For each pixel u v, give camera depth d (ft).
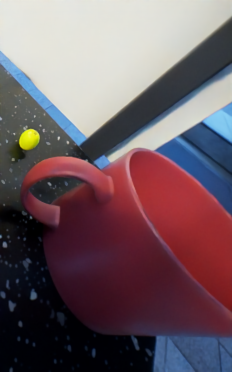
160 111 0.760
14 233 0.494
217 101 0.715
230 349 2.652
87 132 1.083
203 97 0.739
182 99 0.782
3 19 1.396
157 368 2.230
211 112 0.730
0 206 0.529
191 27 0.733
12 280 0.425
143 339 0.436
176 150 6.097
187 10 0.734
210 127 6.473
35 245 0.492
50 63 1.181
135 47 0.867
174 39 0.772
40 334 0.381
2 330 0.367
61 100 1.167
